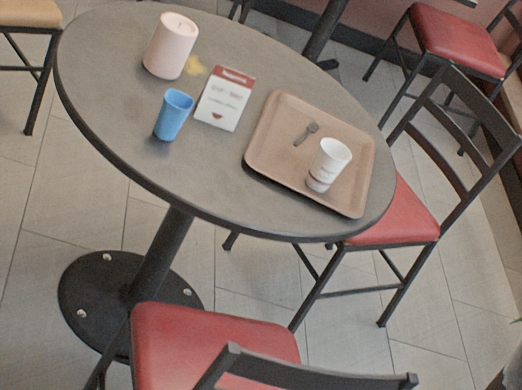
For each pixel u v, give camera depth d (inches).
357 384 67.93
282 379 66.20
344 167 93.22
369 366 119.44
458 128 115.81
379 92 178.29
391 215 112.06
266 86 98.98
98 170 125.93
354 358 119.38
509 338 136.64
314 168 86.87
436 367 124.85
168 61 90.42
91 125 81.15
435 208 155.16
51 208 116.60
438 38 159.71
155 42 90.06
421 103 119.43
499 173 173.42
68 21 150.73
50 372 98.02
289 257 129.20
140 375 78.60
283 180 85.64
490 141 180.18
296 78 103.07
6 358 97.01
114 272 111.23
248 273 123.06
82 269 109.81
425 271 140.39
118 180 126.13
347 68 180.16
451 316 134.72
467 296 140.15
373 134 100.94
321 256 132.44
